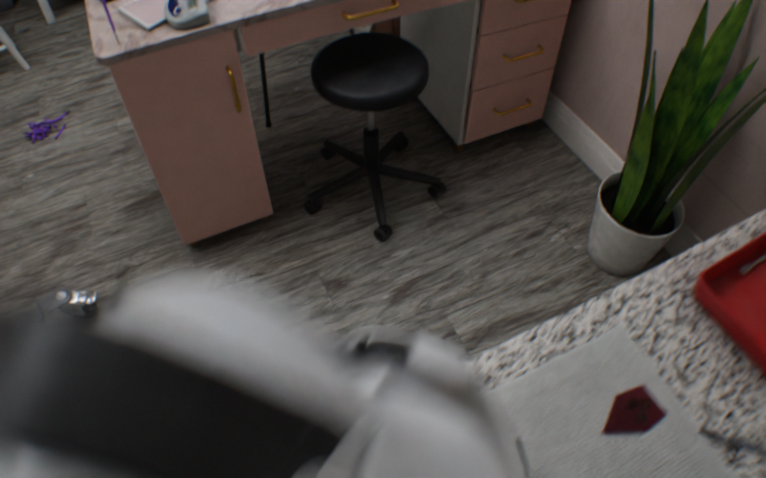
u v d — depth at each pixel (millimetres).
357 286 1709
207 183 1601
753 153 1367
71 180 1997
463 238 1820
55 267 1751
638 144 1378
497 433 140
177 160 1494
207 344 77
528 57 1811
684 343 594
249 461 67
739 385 560
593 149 1957
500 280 1719
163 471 60
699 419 539
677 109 1250
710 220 1581
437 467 96
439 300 1676
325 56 1572
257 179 1679
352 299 1680
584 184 1968
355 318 1640
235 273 1739
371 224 1858
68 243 1813
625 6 1592
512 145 2092
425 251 1789
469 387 154
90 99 2298
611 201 1650
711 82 1328
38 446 56
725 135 1243
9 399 59
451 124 2005
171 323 80
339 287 1707
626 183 1508
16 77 2421
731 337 591
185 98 1368
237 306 89
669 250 1766
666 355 585
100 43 1221
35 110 2263
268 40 1355
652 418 538
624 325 610
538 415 546
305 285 1711
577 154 2049
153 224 1863
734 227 696
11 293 1687
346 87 1481
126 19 1283
